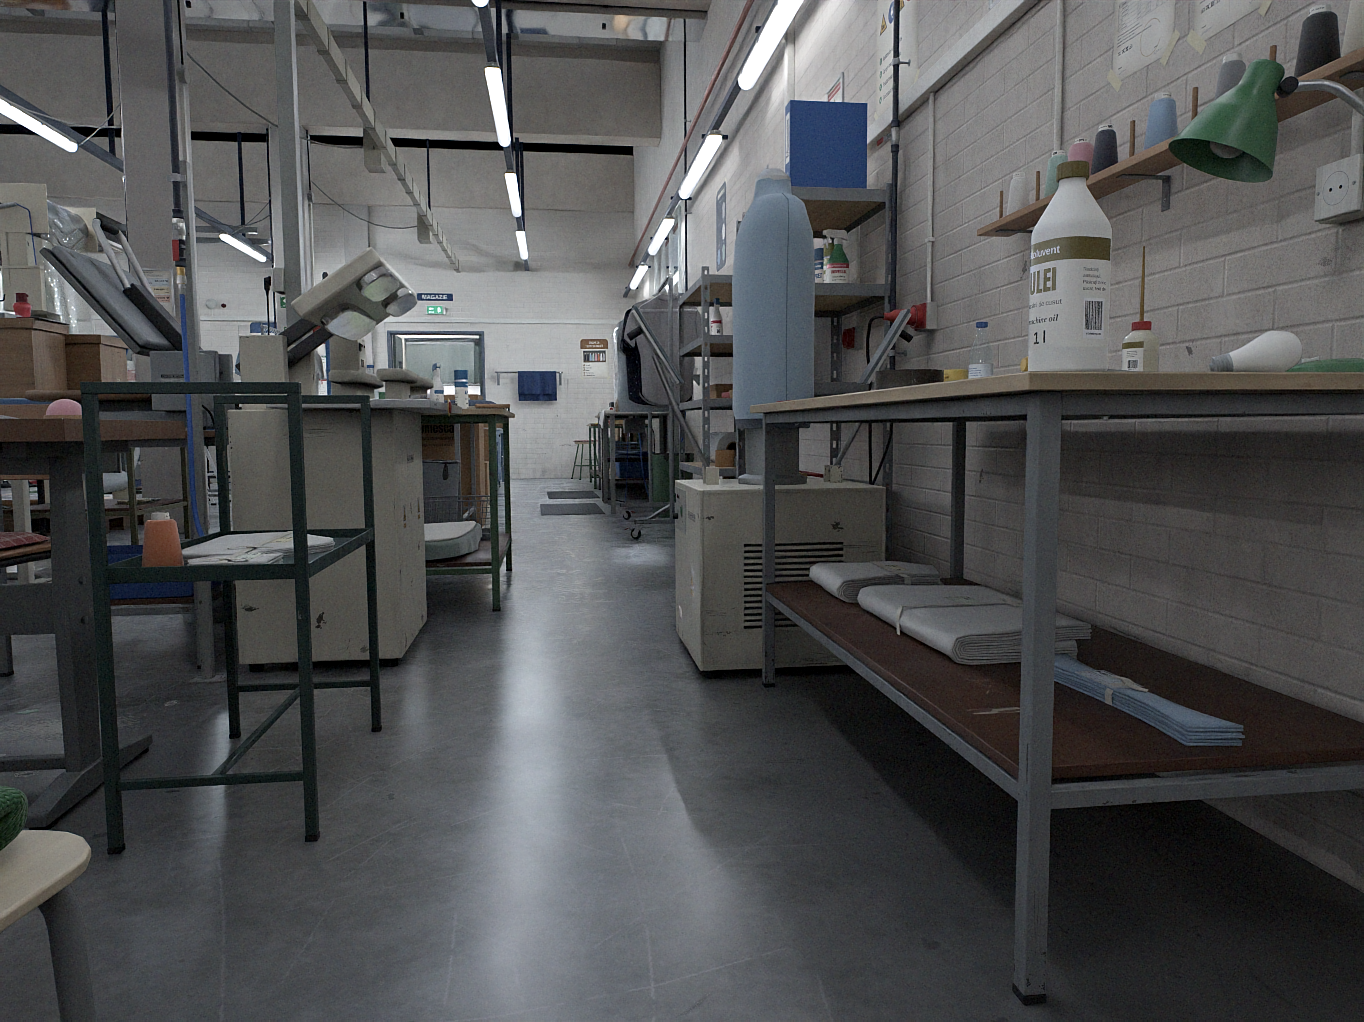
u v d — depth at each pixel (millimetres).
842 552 2806
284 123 3512
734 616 2774
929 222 3119
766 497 2655
